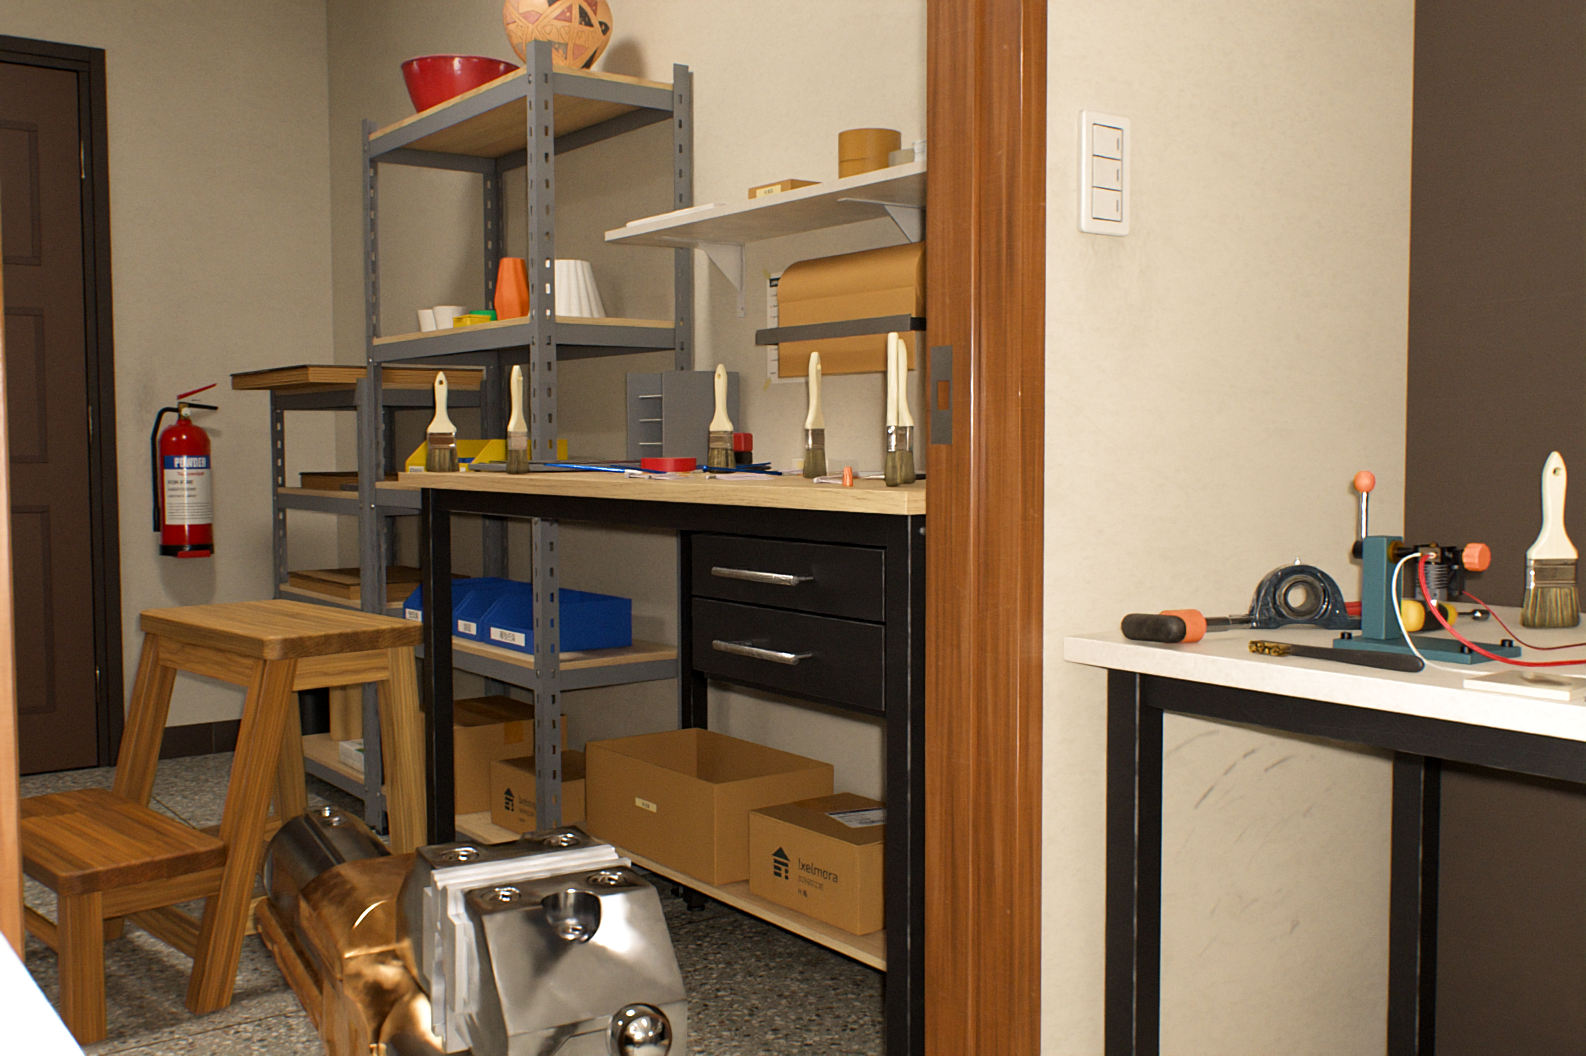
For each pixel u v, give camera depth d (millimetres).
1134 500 1580
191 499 4443
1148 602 1600
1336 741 1811
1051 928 1535
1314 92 1729
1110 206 1526
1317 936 1806
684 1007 1364
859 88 2688
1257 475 1699
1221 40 1629
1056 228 1494
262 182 4692
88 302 4413
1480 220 1781
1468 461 1804
